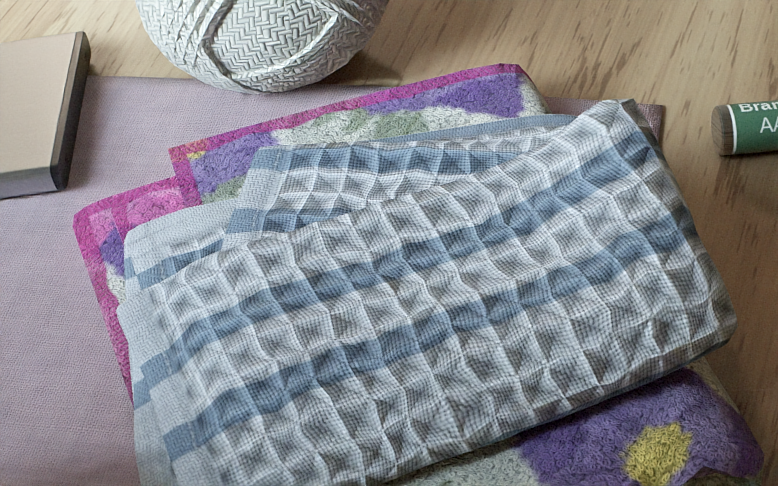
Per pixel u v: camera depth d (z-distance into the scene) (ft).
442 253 1.016
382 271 1.007
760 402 1.099
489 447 1.003
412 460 0.963
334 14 1.214
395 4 1.414
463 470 0.990
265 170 1.100
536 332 0.972
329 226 1.020
